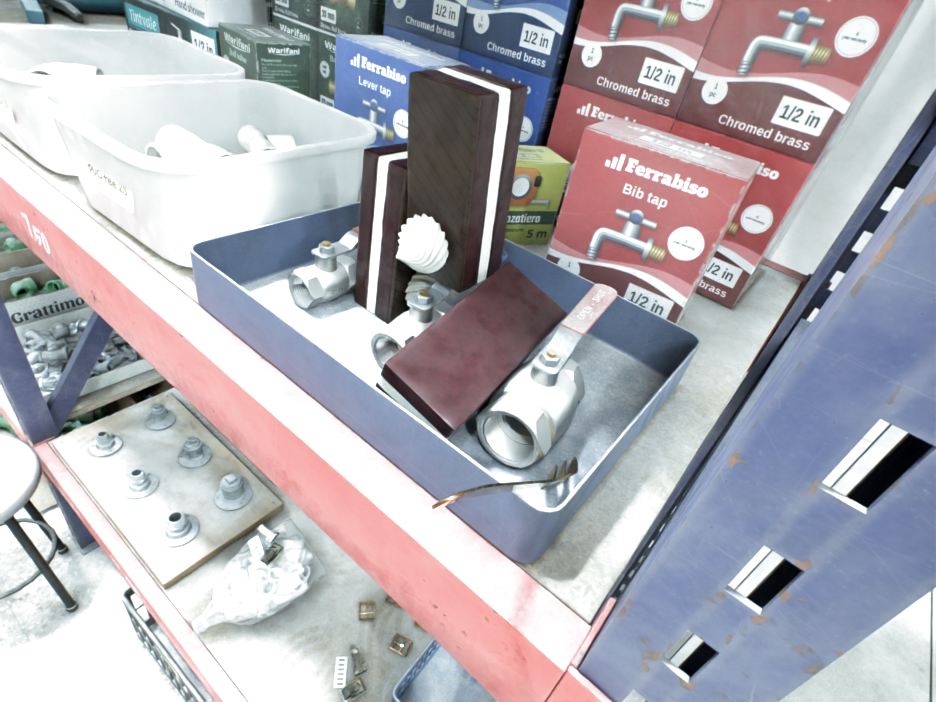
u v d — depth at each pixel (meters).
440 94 0.277
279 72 0.640
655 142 0.404
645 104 0.503
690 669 0.250
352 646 0.977
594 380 0.389
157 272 0.402
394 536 0.274
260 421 0.325
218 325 0.366
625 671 0.206
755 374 0.668
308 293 0.377
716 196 0.378
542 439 0.284
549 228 0.560
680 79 0.477
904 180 0.545
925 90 0.643
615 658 0.206
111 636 1.291
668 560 0.170
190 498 1.131
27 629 1.273
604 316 0.424
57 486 1.173
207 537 1.069
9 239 1.630
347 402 0.300
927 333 0.106
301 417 0.312
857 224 0.545
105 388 1.358
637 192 0.406
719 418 0.721
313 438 0.301
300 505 0.337
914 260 0.103
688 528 0.161
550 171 0.517
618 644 0.202
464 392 0.284
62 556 1.419
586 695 0.221
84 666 1.234
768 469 0.138
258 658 0.935
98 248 0.413
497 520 0.255
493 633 0.249
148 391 1.906
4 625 1.271
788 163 0.451
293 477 0.327
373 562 0.302
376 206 0.356
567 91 0.544
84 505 1.101
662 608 0.180
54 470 1.152
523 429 0.316
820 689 1.501
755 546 0.149
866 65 0.398
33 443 1.188
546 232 0.562
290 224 0.415
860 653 1.611
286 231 0.415
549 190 0.530
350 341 0.374
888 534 0.126
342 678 0.933
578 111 0.545
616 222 0.425
